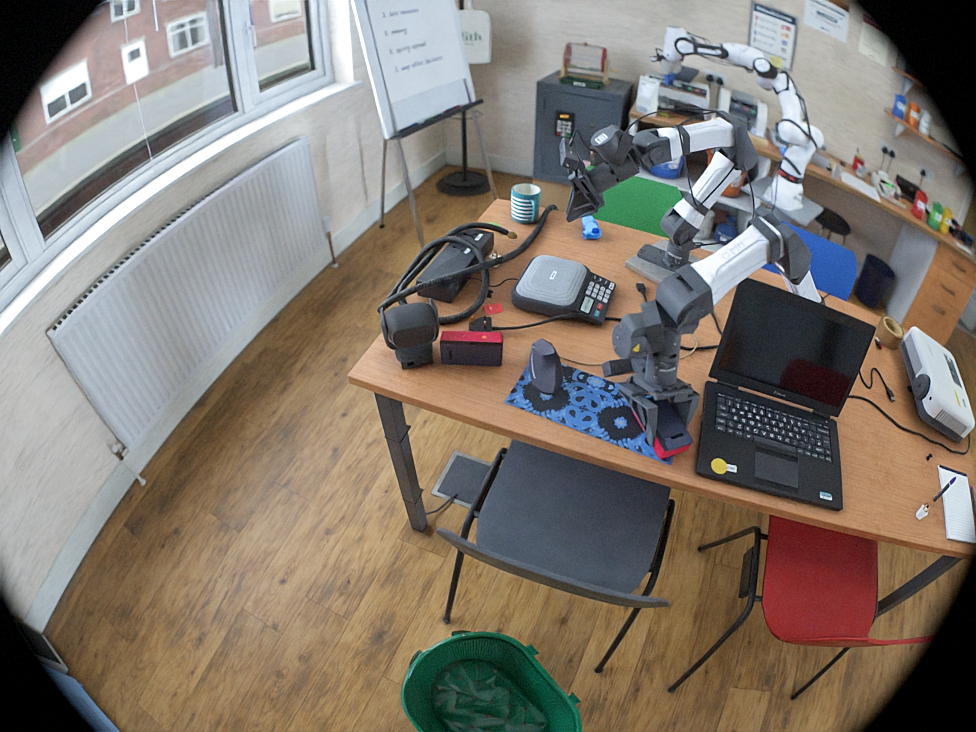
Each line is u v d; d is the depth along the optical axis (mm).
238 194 1639
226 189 1569
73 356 1109
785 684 1006
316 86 2058
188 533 1417
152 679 1008
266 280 1978
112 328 1256
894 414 836
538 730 1021
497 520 1044
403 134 1838
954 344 2097
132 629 1120
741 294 804
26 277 984
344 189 2431
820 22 1557
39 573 1036
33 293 952
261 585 1316
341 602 1301
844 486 725
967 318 2327
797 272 710
